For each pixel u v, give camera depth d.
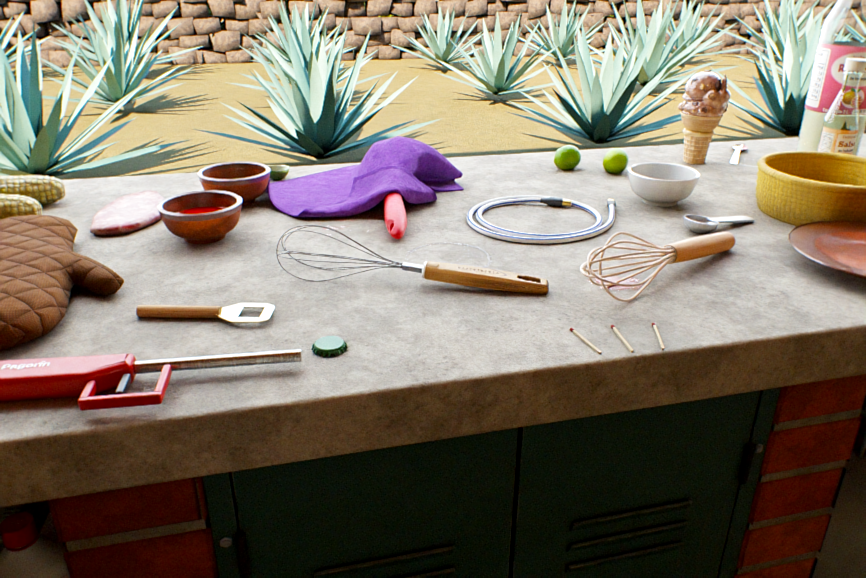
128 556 0.612
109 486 0.544
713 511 0.791
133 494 0.588
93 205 0.997
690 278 0.783
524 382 0.605
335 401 0.565
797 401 0.746
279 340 0.647
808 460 0.790
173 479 0.557
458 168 1.192
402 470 0.654
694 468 0.754
